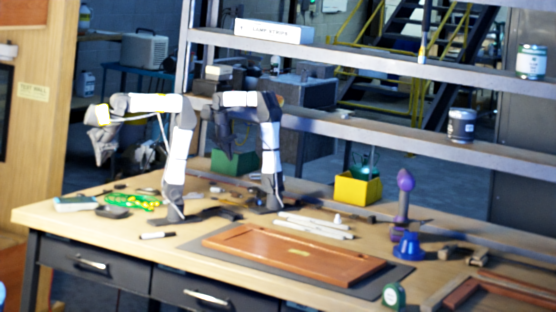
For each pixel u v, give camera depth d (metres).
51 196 4.628
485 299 2.913
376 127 3.864
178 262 3.085
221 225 3.446
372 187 3.890
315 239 3.388
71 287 5.103
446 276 3.140
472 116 3.718
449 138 3.743
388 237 3.507
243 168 4.161
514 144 4.967
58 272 5.307
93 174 7.505
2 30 4.731
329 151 7.208
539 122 4.907
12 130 4.693
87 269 3.321
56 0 4.572
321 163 8.681
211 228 3.398
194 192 3.820
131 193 3.766
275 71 6.764
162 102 3.359
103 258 3.289
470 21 11.724
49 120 4.585
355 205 3.834
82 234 3.272
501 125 4.999
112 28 10.853
